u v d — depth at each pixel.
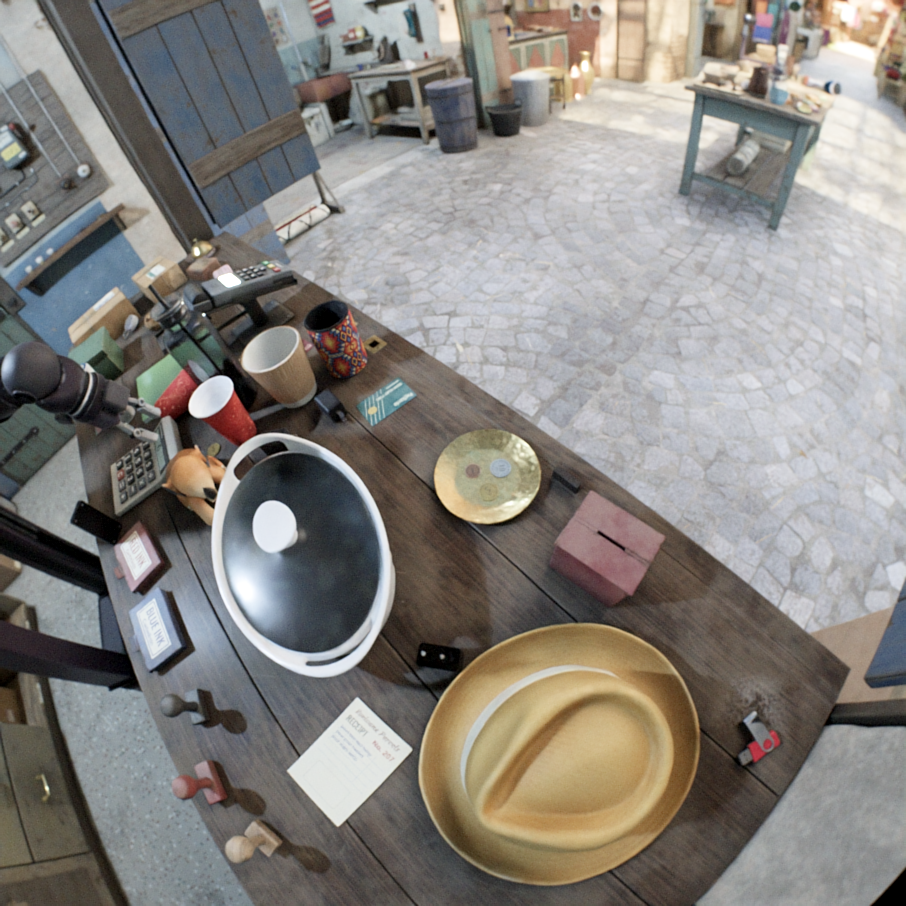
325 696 0.417
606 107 3.623
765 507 1.130
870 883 0.087
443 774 0.343
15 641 0.699
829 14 6.424
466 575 0.466
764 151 2.172
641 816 0.209
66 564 1.041
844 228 1.796
